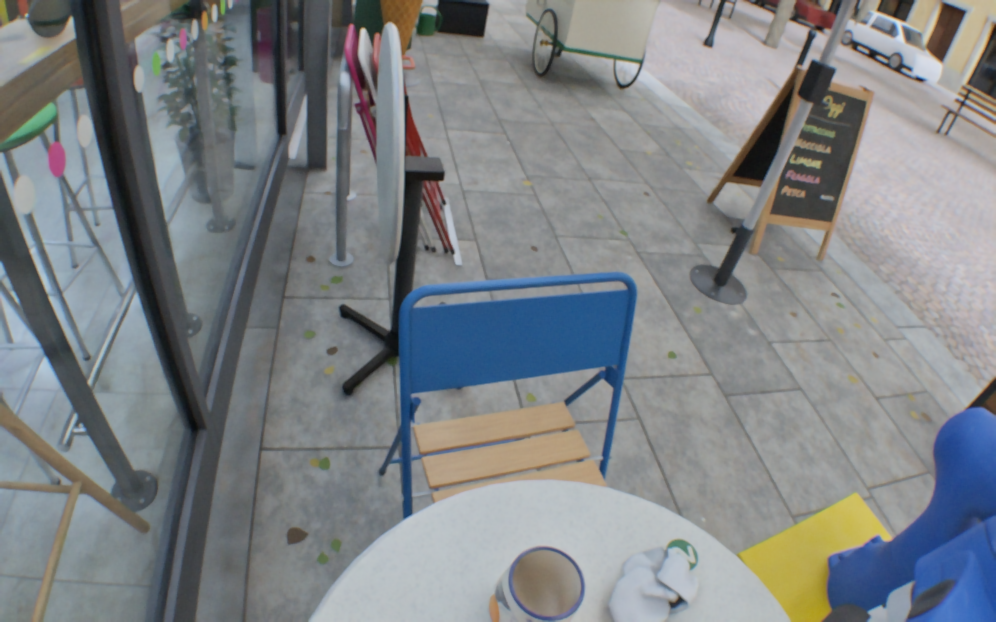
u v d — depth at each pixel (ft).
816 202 8.832
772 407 6.179
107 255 6.324
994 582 0.610
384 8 11.626
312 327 6.008
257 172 8.474
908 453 5.865
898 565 2.031
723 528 4.788
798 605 2.335
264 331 5.828
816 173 8.575
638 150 11.897
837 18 5.464
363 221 7.829
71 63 2.462
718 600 1.864
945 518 1.825
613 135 12.359
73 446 4.262
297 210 7.784
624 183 10.350
